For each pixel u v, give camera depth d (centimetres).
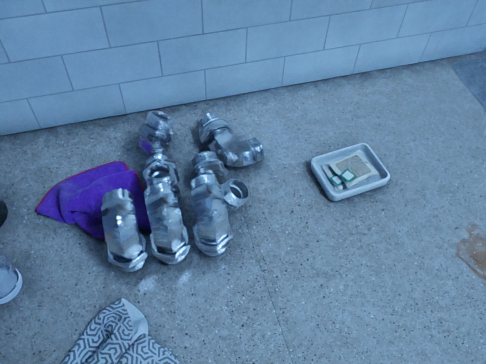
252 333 63.8
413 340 63.8
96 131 84.8
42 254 70.0
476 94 92.8
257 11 77.7
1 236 71.6
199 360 61.5
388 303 66.8
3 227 72.5
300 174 80.2
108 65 78.0
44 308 65.1
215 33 78.8
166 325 64.1
